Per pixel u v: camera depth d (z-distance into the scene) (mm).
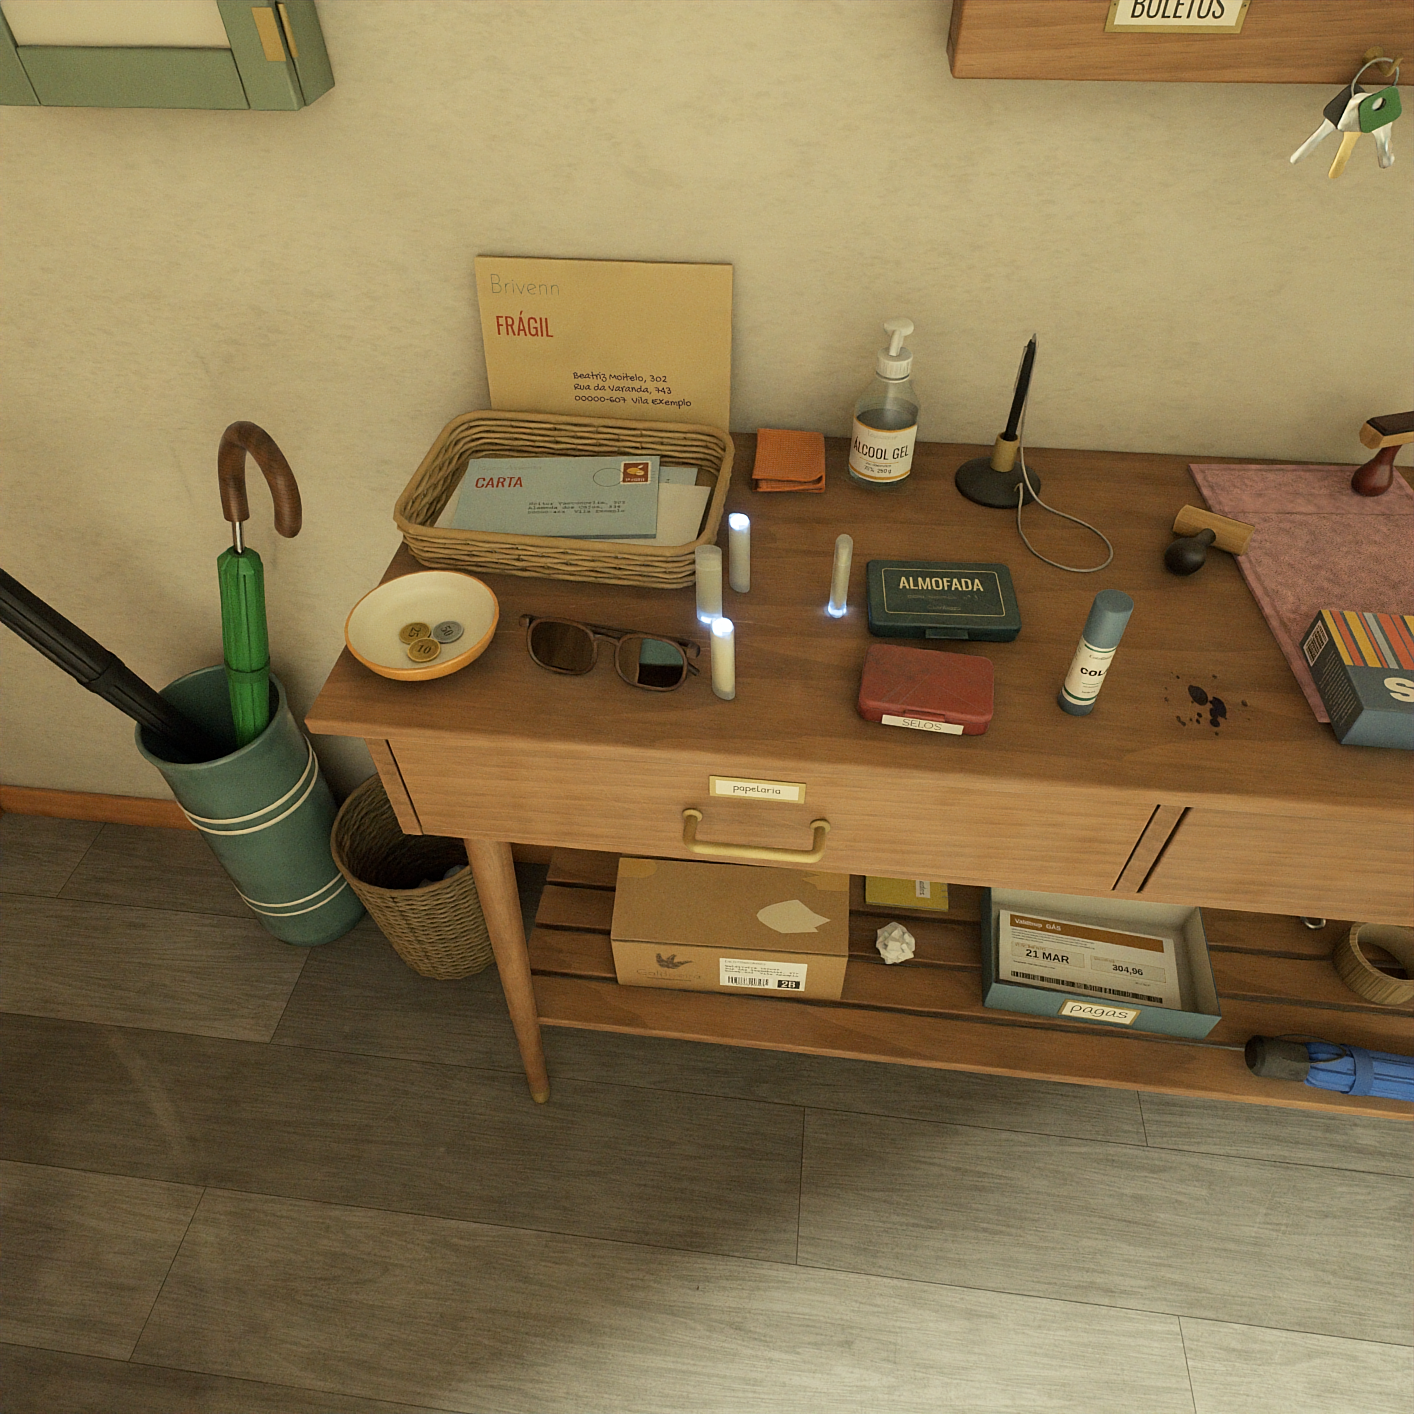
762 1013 1146
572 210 819
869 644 740
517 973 1044
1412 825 633
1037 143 741
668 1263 1166
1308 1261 1156
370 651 726
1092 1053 1107
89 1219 1211
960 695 671
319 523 1107
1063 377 873
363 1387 1087
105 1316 1138
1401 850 685
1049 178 757
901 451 846
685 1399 1074
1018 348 859
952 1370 1088
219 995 1415
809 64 721
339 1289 1153
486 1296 1146
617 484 861
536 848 1528
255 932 1485
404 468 1036
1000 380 883
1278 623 741
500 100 764
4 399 1034
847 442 934
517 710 699
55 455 1082
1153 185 752
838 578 732
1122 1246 1170
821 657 731
